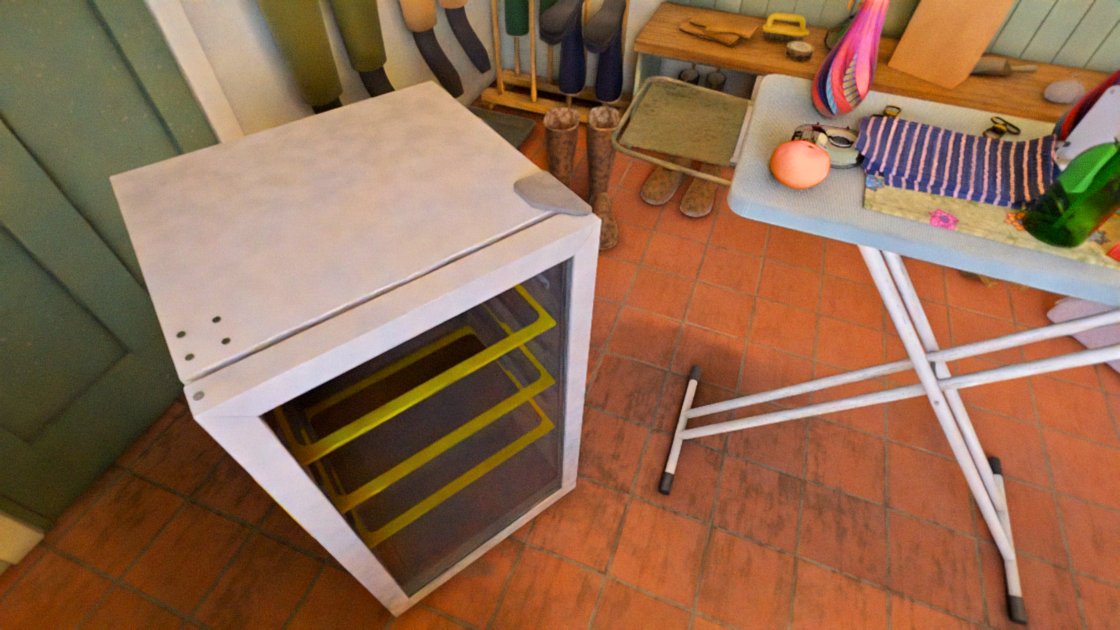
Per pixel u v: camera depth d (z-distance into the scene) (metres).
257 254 0.619
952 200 0.669
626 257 1.874
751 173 0.707
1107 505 1.327
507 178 0.725
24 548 1.191
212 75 1.287
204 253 0.618
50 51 1.002
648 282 1.797
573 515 1.284
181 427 1.414
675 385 1.531
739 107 0.844
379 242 0.636
